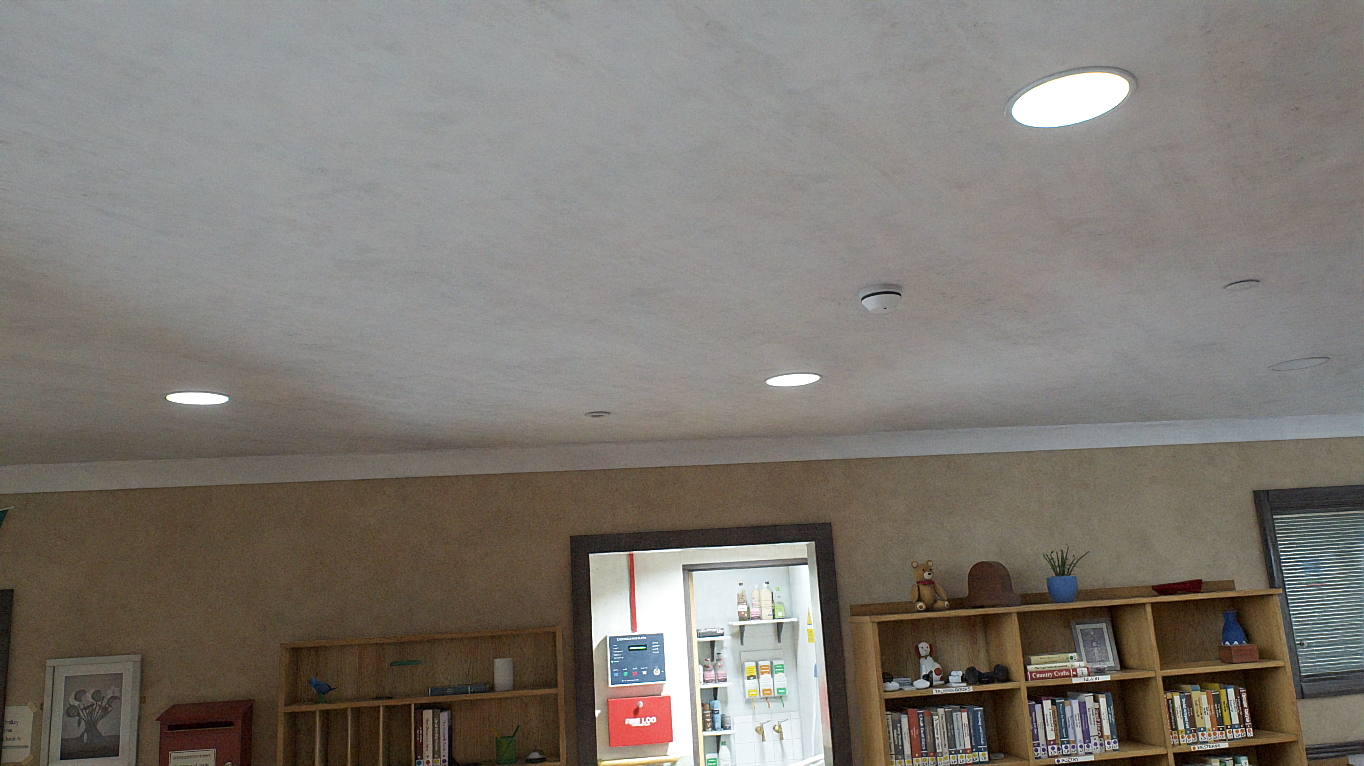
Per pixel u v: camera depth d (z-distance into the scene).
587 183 1.747
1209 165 1.832
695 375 3.227
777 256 2.173
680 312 2.537
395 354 2.759
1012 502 4.667
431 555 4.277
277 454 4.166
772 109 1.527
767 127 1.583
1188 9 1.324
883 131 1.621
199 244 1.905
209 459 4.149
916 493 4.616
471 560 4.294
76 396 2.997
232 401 3.185
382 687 4.104
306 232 1.881
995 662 4.384
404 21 1.245
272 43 1.273
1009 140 1.681
